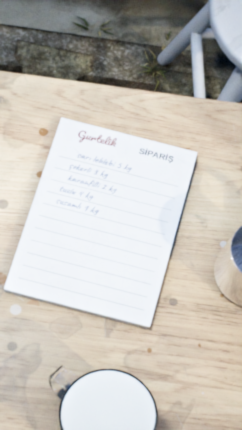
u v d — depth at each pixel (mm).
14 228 1033
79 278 1007
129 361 992
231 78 1574
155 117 1093
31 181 1054
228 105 1105
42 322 999
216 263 1014
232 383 992
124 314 997
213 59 2016
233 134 1093
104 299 1001
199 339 1006
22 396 971
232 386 991
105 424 872
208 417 978
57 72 1971
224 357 1001
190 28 1804
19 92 1090
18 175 1055
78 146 1059
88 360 989
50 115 1083
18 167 1058
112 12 2035
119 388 885
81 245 1020
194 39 1802
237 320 1016
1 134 1070
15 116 1079
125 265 1016
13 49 1988
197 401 983
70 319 1003
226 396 987
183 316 1013
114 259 1017
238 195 1067
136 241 1026
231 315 1018
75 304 997
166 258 1022
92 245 1021
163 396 982
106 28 2010
